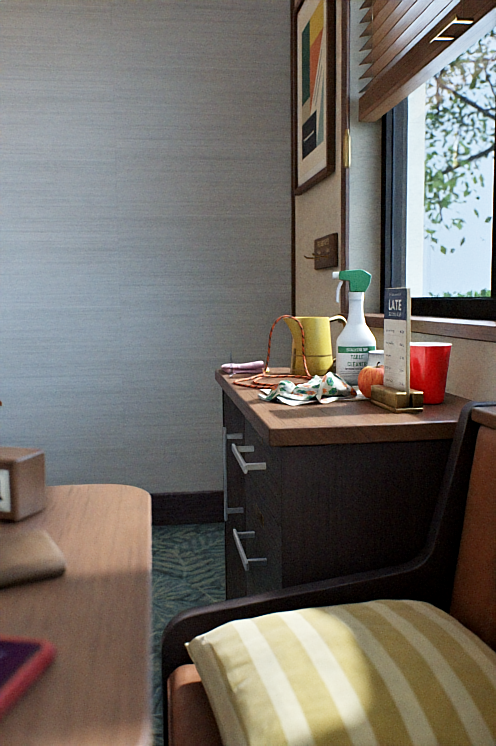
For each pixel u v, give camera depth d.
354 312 1.633
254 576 1.488
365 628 0.869
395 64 1.841
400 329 1.260
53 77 2.860
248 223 3.020
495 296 1.510
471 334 1.326
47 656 0.469
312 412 1.259
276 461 1.184
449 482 1.108
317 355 1.833
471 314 1.614
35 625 0.535
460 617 1.044
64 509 0.830
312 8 2.563
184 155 2.957
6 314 2.932
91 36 2.862
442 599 1.125
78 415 3.013
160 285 3.000
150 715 0.421
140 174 2.942
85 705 0.429
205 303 3.032
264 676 0.806
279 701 0.756
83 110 2.887
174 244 2.990
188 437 3.083
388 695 0.747
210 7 2.909
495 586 0.952
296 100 2.854
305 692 0.763
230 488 1.922
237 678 0.828
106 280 2.969
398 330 1.269
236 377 1.828
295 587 1.114
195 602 2.309
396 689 0.754
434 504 1.171
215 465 3.111
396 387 1.286
